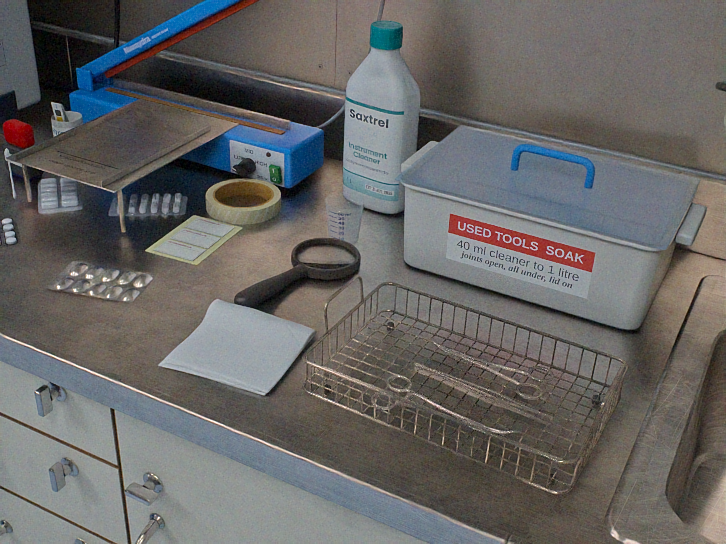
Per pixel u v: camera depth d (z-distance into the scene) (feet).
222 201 4.025
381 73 3.702
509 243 3.310
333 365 3.016
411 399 2.879
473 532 2.371
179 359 2.977
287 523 2.881
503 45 3.875
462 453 2.617
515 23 3.808
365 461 2.624
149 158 3.791
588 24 3.666
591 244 3.154
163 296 3.335
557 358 3.106
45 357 2.950
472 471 2.607
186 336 3.122
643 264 3.098
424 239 3.487
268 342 3.068
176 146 3.935
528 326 3.269
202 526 3.114
